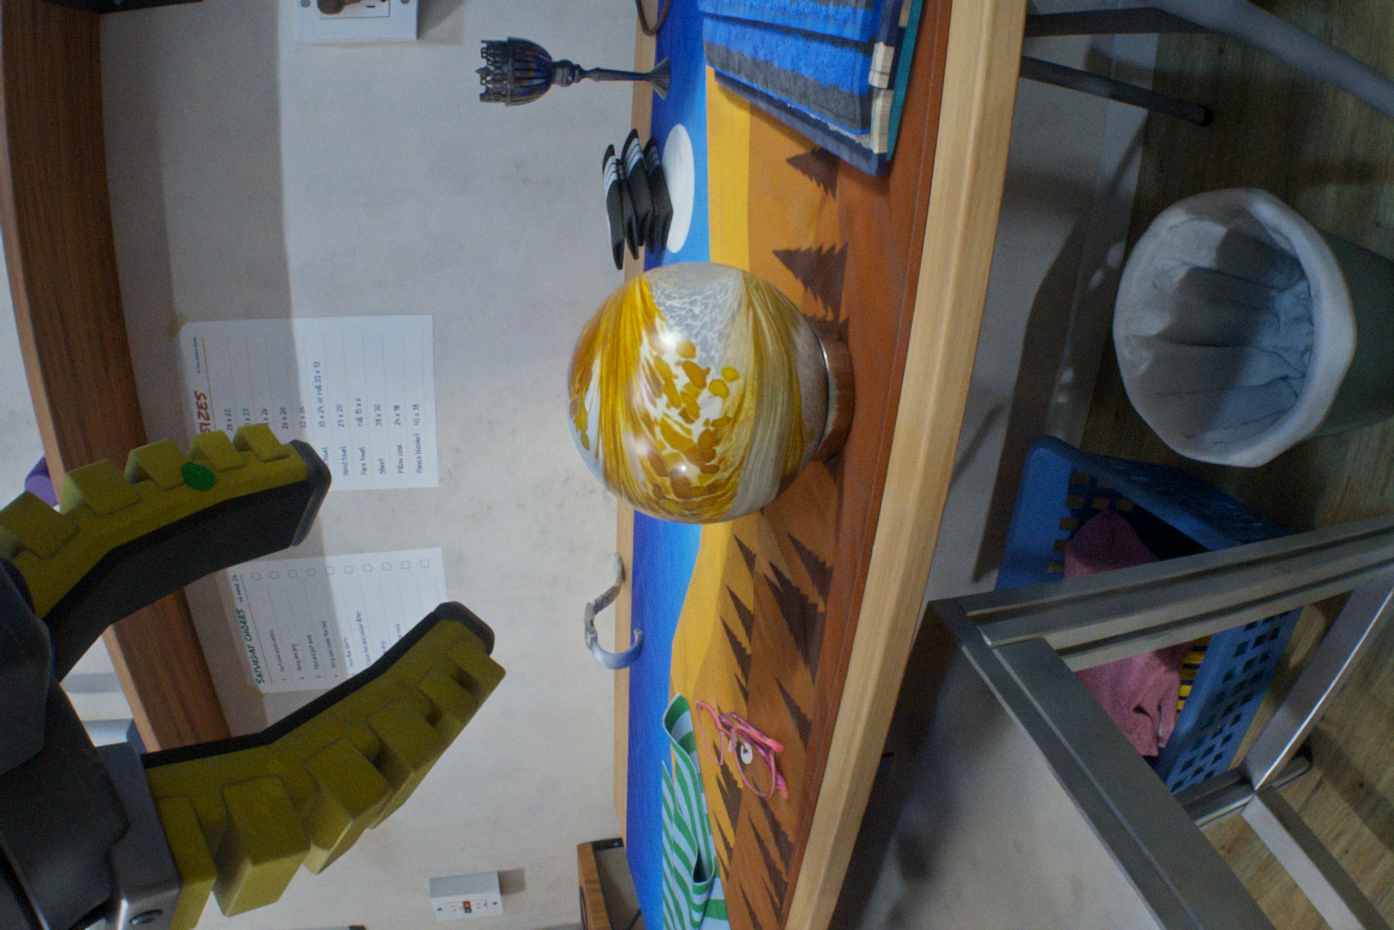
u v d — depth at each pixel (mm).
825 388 334
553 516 964
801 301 391
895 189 294
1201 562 452
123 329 710
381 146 728
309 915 1161
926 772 403
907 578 319
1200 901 245
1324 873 594
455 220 783
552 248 825
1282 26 341
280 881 95
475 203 781
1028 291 1014
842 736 372
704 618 599
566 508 964
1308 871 611
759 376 301
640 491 323
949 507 1137
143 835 77
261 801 93
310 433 832
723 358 298
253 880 89
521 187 787
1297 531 775
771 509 450
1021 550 988
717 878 602
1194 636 441
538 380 885
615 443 312
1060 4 845
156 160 662
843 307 347
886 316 310
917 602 327
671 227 628
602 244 838
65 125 547
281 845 90
